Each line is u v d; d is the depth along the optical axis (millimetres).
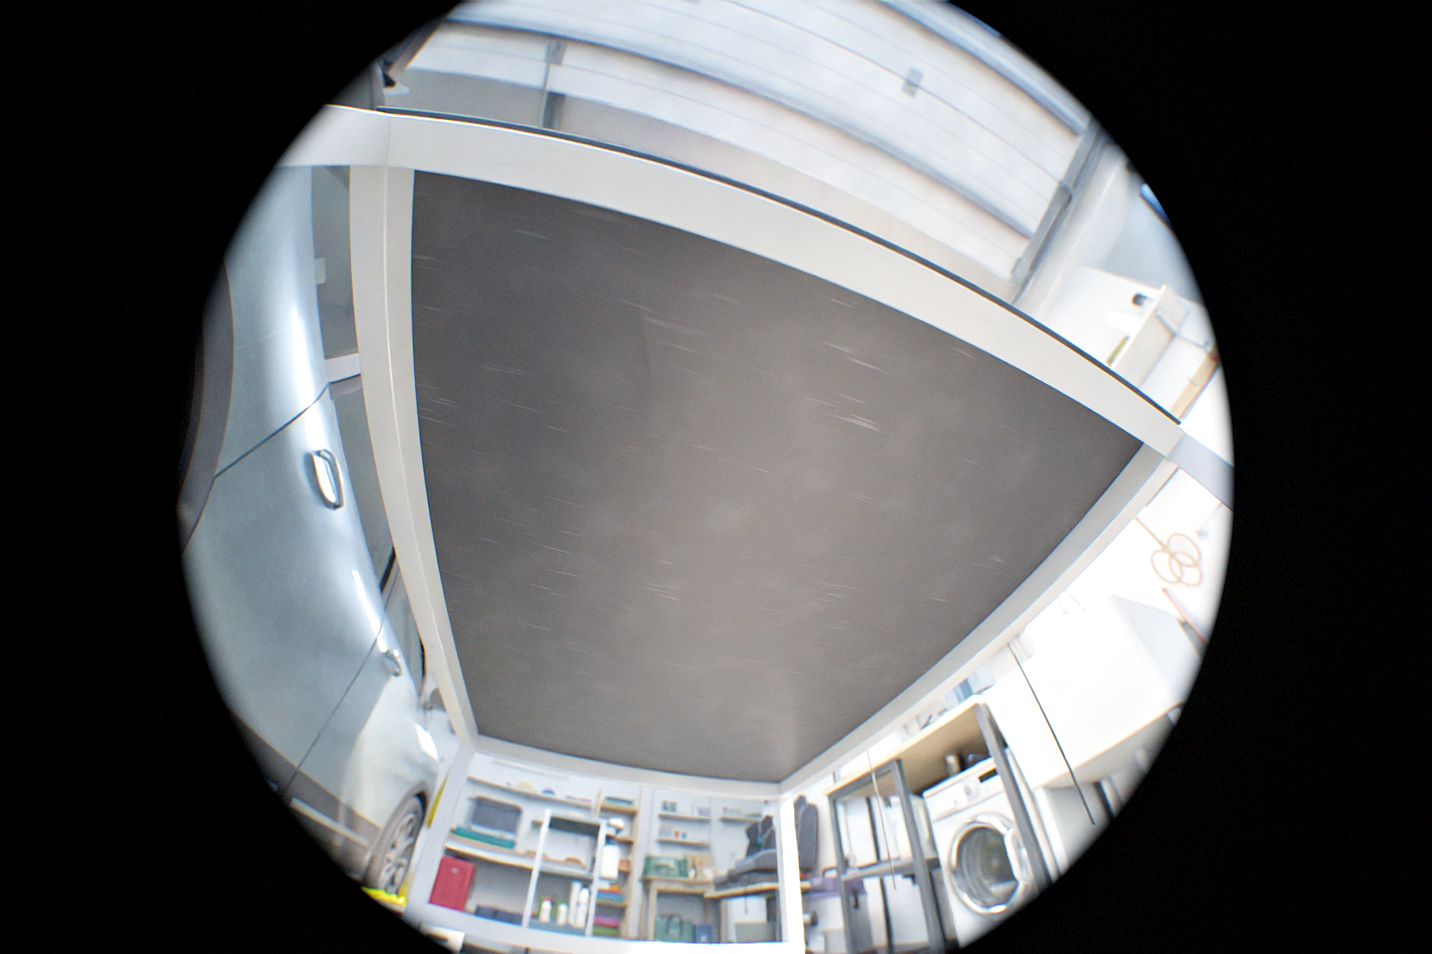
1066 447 498
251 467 591
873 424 491
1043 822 920
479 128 281
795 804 2561
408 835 1761
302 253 589
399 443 468
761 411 486
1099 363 424
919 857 1182
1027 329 368
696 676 838
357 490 1526
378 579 1327
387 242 335
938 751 1486
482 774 4267
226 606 571
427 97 1592
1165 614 947
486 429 507
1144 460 480
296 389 673
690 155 1827
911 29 1240
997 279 2086
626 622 732
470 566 662
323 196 890
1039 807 960
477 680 909
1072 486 536
